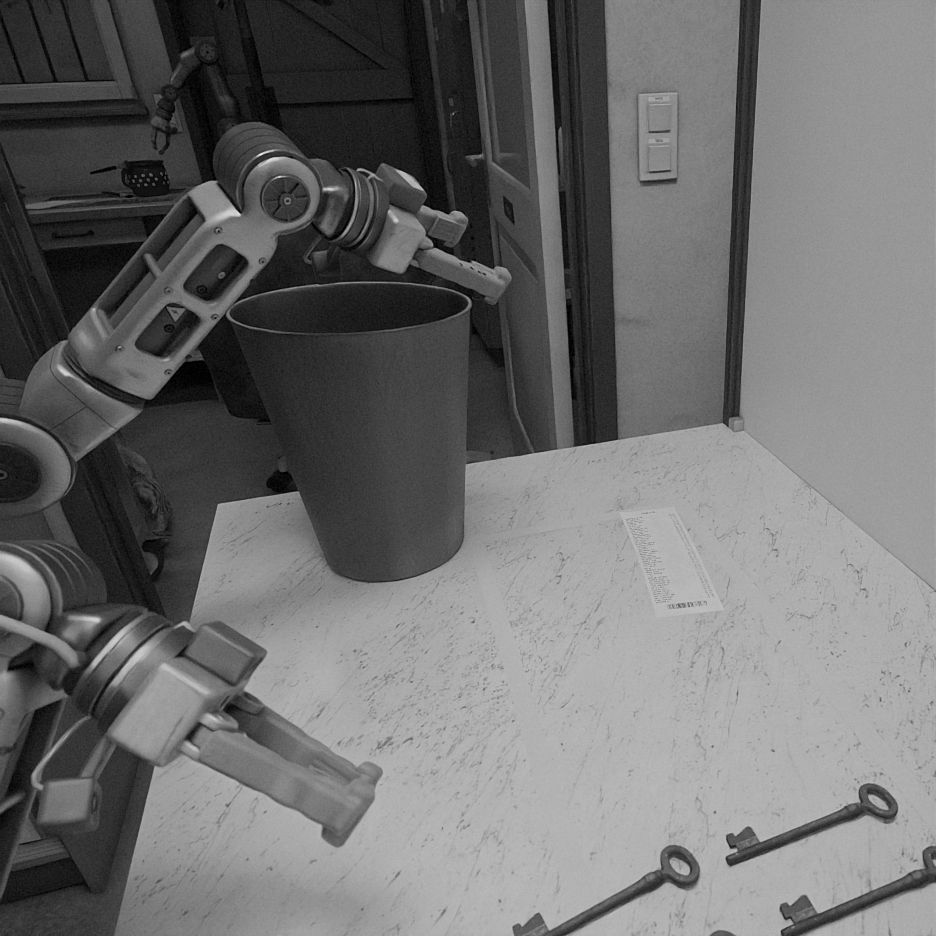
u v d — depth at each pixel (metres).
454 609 0.861
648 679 0.753
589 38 1.404
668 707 0.720
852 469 0.976
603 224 1.566
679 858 0.583
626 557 0.941
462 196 3.738
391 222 0.673
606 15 1.407
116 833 1.533
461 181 3.681
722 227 1.657
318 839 0.607
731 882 0.564
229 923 0.549
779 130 0.995
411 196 0.691
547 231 1.681
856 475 0.970
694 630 0.816
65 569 0.433
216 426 3.355
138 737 0.409
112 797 1.546
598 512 1.038
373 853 0.595
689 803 0.626
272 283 1.972
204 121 3.701
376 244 0.685
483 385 3.688
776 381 1.122
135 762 1.690
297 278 1.964
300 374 0.774
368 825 0.617
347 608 0.869
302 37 3.772
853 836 0.594
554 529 1.002
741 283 1.154
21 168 3.471
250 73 3.279
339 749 0.688
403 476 0.839
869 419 0.922
